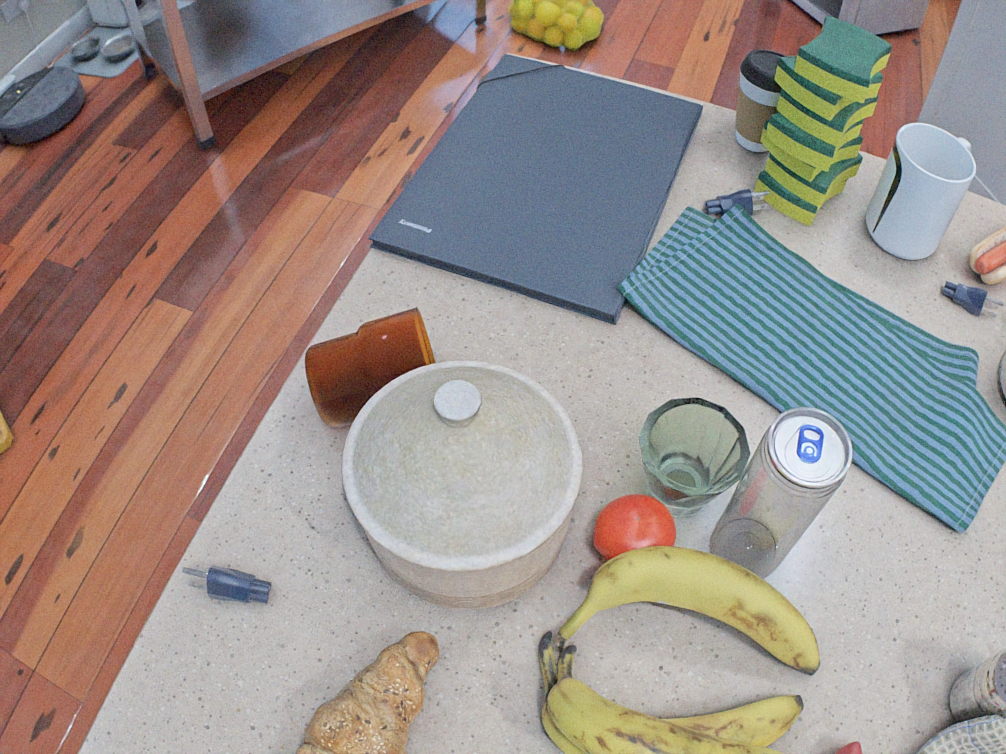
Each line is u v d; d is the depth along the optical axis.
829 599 0.577
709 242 0.775
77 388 1.757
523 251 0.752
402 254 0.764
